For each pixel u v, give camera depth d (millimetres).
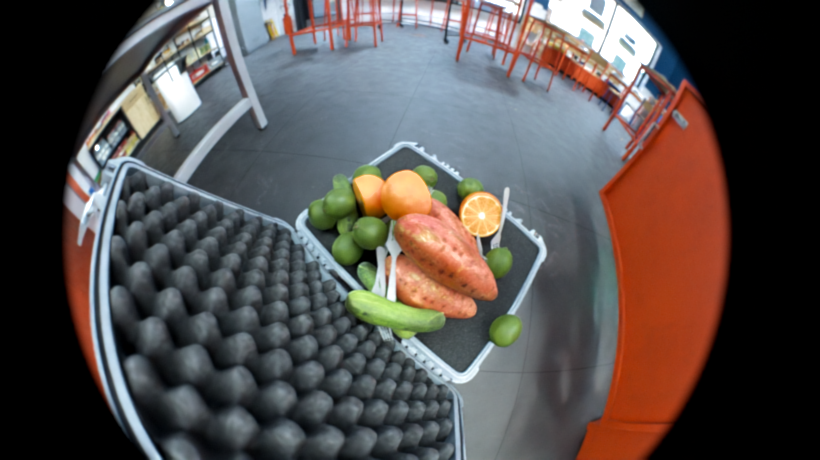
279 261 282
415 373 297
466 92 1110
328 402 129
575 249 639
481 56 1691
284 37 2556
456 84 1161
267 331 162
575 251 635
